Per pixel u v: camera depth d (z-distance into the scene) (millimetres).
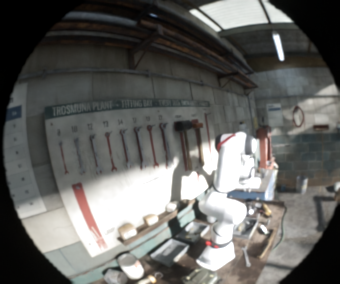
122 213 706
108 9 542
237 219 578
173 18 796
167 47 835
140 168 809
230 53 1453
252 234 814
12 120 332
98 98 674
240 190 1442
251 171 1004
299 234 1332
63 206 518
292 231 1474
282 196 2522
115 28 516
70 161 537
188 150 1040
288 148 2720
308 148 2383
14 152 346
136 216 767
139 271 597
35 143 437
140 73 838
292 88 2385
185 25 907
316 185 2279
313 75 1929
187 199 1037
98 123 641
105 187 654
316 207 1658
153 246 862
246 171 1012
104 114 663
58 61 484
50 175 486
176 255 774
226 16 1459
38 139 449
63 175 507
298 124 2476
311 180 2376
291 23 1115
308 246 1008
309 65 1946
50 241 411
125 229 649
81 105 575
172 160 947
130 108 772
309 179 2414
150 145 865
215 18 1533
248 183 1136
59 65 493
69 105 531
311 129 2271
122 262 595
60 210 498
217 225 680
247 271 516
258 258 582
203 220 1134
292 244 1230
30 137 417
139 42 708
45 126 459
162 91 997
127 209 731
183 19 858
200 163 1223
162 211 909
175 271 636
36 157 439
